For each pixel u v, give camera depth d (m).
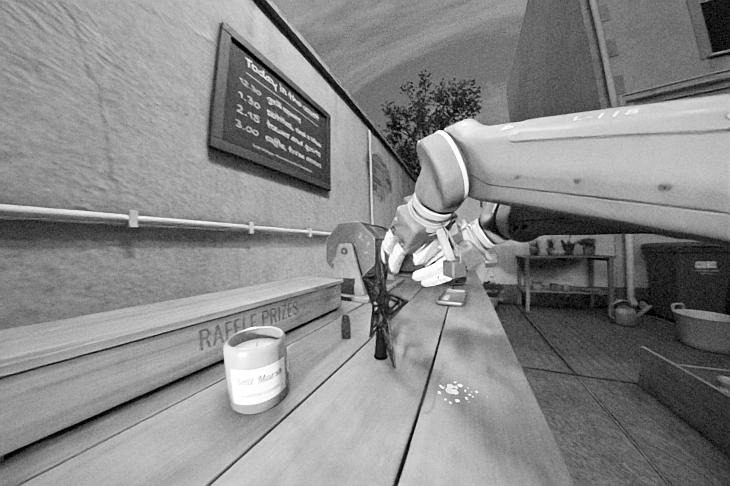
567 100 3.051
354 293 0.771
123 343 0.201
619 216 0.103
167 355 0.242
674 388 0.796
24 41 0.260
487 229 0.338
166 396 0.230
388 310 0.304
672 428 0.718
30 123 0.275
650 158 0.083
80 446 0.152
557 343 1.591
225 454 0.162
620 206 0.100
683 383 0.757
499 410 0.207
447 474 0.145
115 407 0.203
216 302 0.357
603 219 0.114
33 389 0.144
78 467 0.135
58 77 0.299
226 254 0.610
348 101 1.336
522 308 2.599
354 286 0.771
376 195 1.727
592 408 0.897
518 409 0.205
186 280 0.505
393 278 1.080
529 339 1.718
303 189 0.937
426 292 0.837
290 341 0.410
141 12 0.398
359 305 0.680
